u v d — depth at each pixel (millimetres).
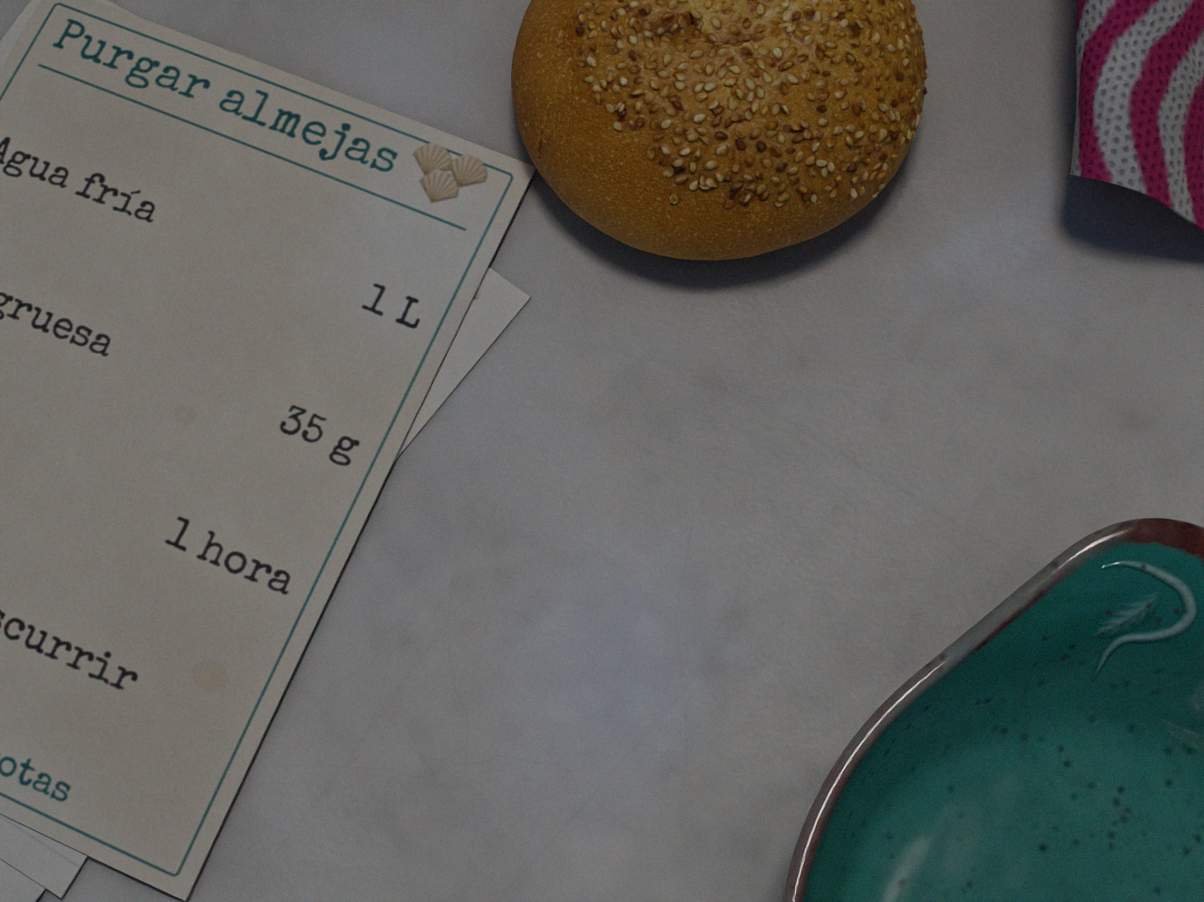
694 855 379
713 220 392
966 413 404
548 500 398
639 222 395
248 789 382
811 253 414
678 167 387
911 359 407
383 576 394
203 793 379
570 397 405
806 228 398
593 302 410
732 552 396
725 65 385
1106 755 374
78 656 386
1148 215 417
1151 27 395
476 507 398
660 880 377
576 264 413
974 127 422
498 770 383
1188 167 399
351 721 386
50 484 396
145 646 387
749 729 386
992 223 416
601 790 382
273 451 398
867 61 392
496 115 422
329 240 411
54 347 405
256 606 390
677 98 385
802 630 391
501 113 422
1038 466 401
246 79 422
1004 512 398
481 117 422
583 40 393
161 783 380
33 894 375
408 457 401
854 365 407
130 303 407
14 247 411
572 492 399
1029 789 372
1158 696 368
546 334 408
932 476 400
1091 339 409
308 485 397
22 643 387
